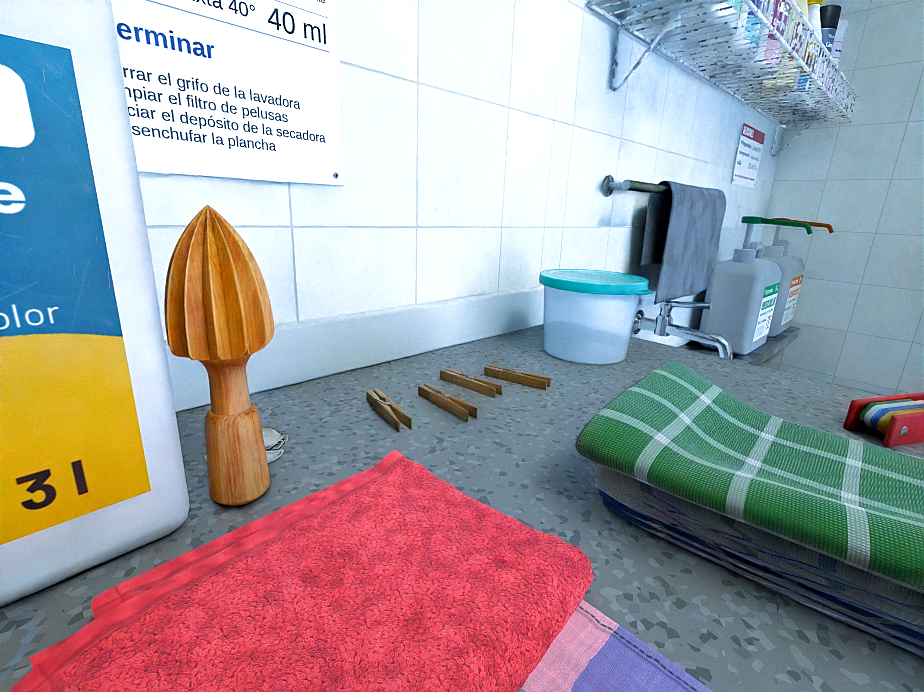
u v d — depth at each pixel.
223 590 0.191
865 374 1.416
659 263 0.948
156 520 0.228
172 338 0.229
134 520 0.221
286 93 0.395
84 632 0.171
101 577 0.215
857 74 1.313
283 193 0.417
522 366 0.529
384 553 0.215
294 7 0.384
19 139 0.164
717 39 0.764
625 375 0.514
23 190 0.168
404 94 0.480
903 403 0.394
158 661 0.160
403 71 0.473
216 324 0.224
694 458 0.250
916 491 0.248
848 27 1.310
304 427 0.366
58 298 0.182
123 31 0.314
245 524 0.254
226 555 0.210
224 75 0.361
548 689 0.172
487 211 0.606
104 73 0.179
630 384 0.487
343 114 0.439
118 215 0.191
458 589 0.195
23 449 0.184
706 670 0.182
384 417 0.385
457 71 0.521
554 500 0.286
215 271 0.224
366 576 0.201
